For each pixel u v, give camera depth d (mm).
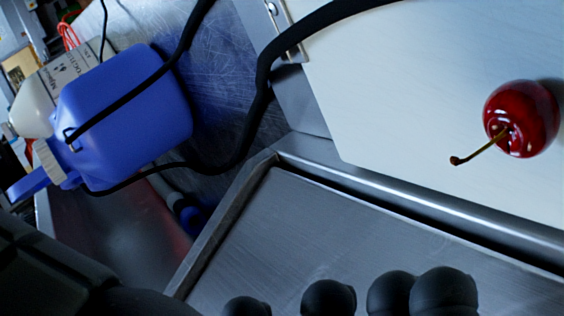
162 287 978
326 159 326
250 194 368
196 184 984
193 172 939
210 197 937
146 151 650
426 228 230
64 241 814
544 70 140
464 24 160
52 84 888
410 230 236
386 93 224
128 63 633
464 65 171
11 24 6364
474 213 214
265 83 366
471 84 174
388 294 101
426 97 201
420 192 248
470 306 83
